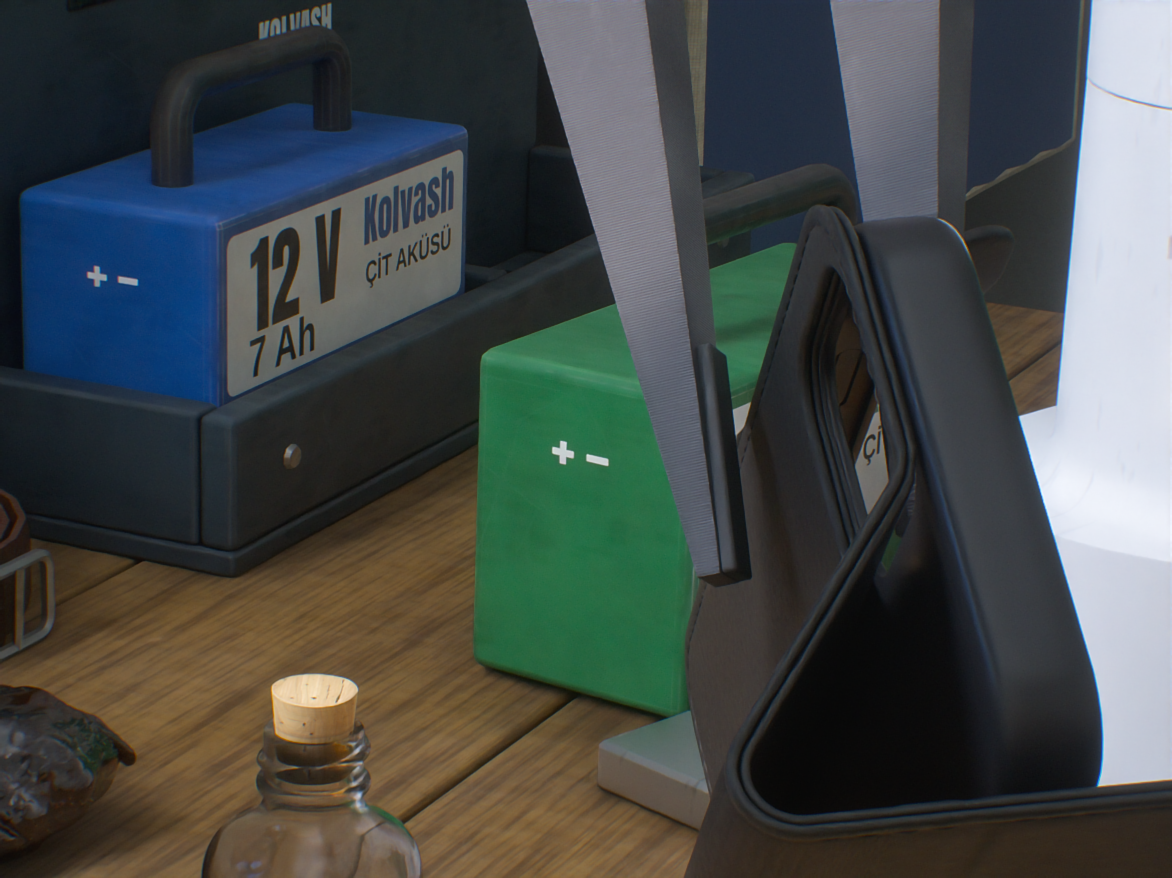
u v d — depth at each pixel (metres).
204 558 0.918
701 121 1.357
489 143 1.205
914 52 0.407
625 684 0.826
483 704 0.835
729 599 0.452
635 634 0.820
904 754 0.376
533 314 1.058
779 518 0.411
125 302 0.926
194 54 1.014
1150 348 0.716
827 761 0.418
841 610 0.343
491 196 1.214
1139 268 0.713
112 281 0.926
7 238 0.943
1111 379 0.726
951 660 0.349
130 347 0.930
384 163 0.987
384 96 1.127
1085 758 0.338
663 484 0.803
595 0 0.429
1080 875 0.352
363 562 0.933
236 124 1.021
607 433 0.808
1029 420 0.798
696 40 1.343
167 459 0.914
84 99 0.965
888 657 0.377
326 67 1.008
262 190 0.939
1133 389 0.721
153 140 0.936
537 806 0.776
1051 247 1.938
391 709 0.830
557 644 0.835
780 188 0.860
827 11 1.457
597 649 0.828
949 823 0.329
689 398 0.408
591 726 0.823
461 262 1.044
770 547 0.419
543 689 0.845
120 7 0.973
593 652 0.829
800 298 0.382
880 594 0.376
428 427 1.006
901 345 0.354
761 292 0.885
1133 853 0.347
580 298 1.088
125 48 0.979
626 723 0.826
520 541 0.833
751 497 0.427
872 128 0.407
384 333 0.987
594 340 0.835
